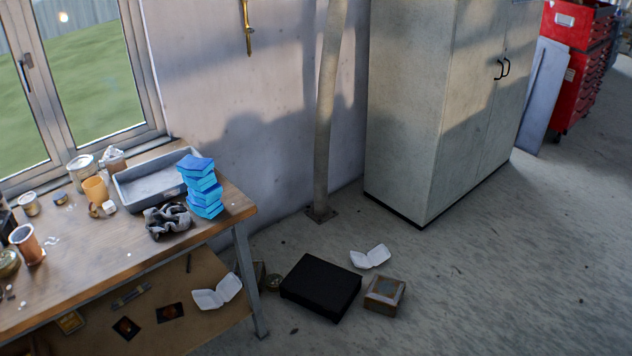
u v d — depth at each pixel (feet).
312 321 5.749
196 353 5.268
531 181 8.596
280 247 7.117
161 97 5.005
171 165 4.763
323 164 7.006
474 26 5.446
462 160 7.196
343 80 7.193
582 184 8.414
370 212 7.883
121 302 5.085
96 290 3.164
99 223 3.848
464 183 7.784
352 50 6.996
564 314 5.464
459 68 5.655
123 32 4.428
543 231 7.148
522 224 7.363
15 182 4.208
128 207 3.907
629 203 7.693
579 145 10.005
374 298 5.683
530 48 7.361
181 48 4.881
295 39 6.052
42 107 4.079
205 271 5.695
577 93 8.734
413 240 7.156
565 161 9.299
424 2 5.246
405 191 7.255
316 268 6.234
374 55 6.485
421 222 7.230
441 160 6.562
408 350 5.248
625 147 9.905
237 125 6.065
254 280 4.791
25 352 4.228
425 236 7.231
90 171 4.211
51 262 3.344
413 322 5.649
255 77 5.885
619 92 13.848
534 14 6.848
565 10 8.100
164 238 3.656
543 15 8.646
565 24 8.263
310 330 5.613
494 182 8.613
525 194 8.187
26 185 4.300
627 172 8.781
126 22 4.389
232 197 4.190
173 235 3.692
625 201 7.765
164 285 5.454
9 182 4.149
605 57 10.127
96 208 4.067
